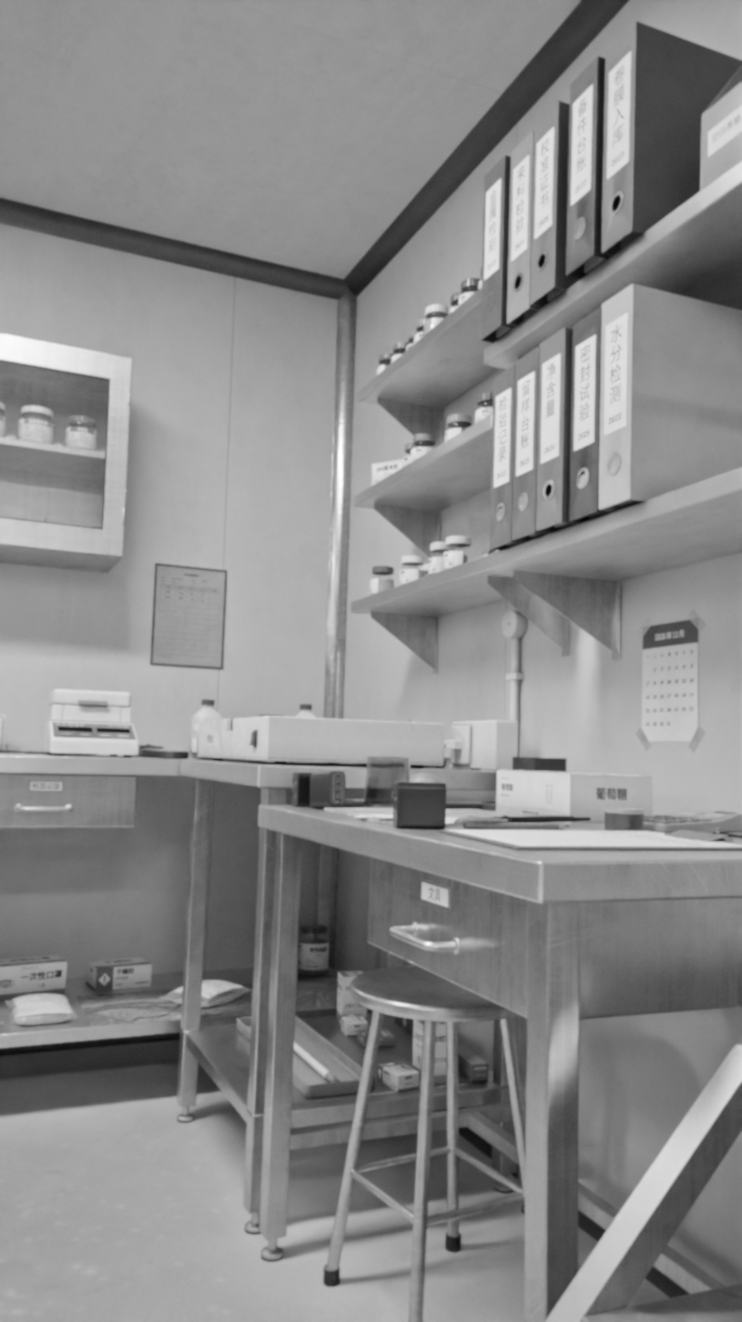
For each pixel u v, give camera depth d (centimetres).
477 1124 183.0
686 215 139.8
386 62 229.4
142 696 301.8
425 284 284.0
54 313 299.5
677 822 142.6
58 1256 170.4
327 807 169.6
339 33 220.9
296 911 175.5
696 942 109.9
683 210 140.5
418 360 236.3
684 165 152.7
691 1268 133.2
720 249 147.0
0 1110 236.1
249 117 250.3
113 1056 278.2
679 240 144.7
